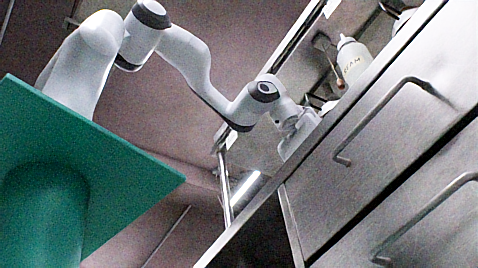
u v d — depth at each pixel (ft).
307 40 5.520
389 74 2.894
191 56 4.632
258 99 4.704
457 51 2.494
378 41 5.630
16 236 2.235
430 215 2.314
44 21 9.977
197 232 15.211
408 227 2.227
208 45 10.760
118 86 11.237
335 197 2.967
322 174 3.155
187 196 12.927
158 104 11.706
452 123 2.372
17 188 2.462
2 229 2.281
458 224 2.167
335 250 2.813
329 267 2.812
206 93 4.907
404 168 2.552
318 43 5.444
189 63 4.658
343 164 2.938
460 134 2.311
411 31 2.825
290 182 3.449
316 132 3.341
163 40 4.569
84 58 3.292
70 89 3.158
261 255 4.137
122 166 2.685
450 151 2.330
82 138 2.521
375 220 2.614
